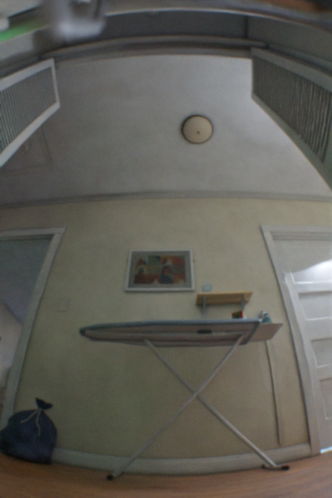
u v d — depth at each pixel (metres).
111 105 2.160
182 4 0.391
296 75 0.829
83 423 1.433
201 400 1.293
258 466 1.171
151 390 1.586
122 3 0.389
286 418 1.370
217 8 0.392
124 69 1.897
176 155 2.563
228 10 0.394
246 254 2.318
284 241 2.515
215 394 1.542
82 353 1.772
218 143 2.438
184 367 1.683
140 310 1.998
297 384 1.515
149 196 2.929
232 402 1.494
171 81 1.984
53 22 0.110
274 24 1.087
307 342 1.793
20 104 1.081
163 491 0.700
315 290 2.103
